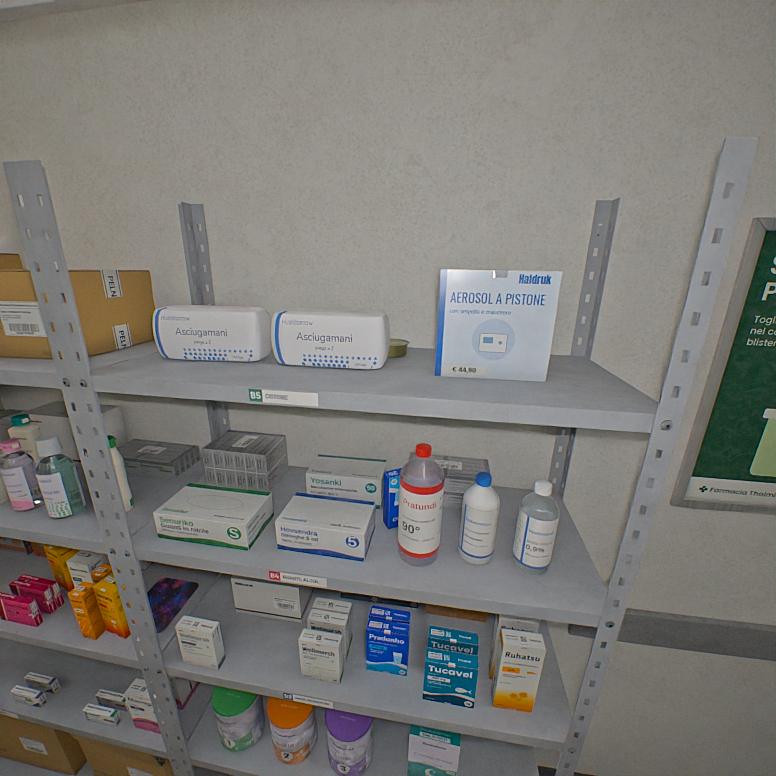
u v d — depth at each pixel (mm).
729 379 845
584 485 987
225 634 962
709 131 715
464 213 831
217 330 724
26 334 738
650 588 1053
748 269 766
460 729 781
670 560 1015
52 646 931
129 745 1025
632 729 1233
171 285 996
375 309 930
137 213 949
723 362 829
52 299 608
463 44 735
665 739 1225
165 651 914
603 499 991
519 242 832
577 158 765
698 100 703
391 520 835
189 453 1071
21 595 998
